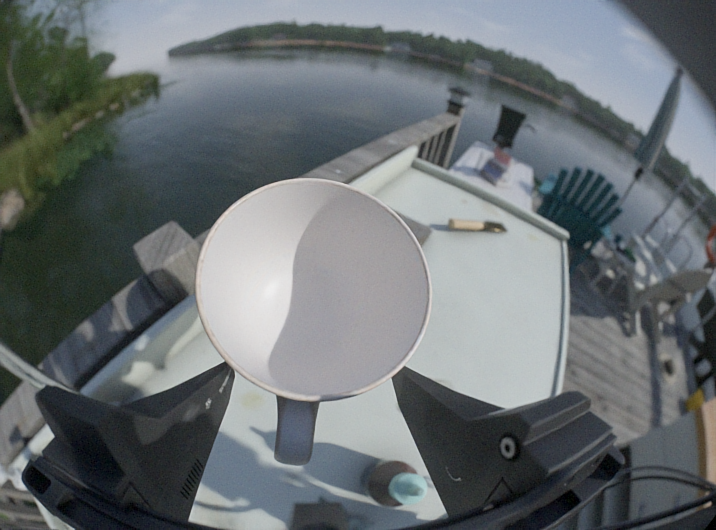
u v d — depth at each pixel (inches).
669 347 48.99
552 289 20.24
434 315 17.49
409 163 32.60
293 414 3.41
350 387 3.65
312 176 23.98
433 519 8.02
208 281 3.92
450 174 31.23
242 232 4.92
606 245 92.37
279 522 7.53
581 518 15.03
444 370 14.55
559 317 17.93
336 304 6.80
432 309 17.84
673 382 37.46
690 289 37.82
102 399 8.45
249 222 4.92
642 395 38.34
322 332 6.41
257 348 5.36
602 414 37.64
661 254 58.18
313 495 8.89
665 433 10.71
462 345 15.88
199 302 3.32
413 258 4.91
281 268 6.64
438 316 17.45
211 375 3.35
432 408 3.11
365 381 3.73
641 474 10.48
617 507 11.15
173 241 13.03
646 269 61.42
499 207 29.33
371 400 12.99
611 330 56.67
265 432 11.00
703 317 48.48
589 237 63.81
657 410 32.86
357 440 11.29
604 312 62.08
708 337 40.00
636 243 59.42
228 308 4.98
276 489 8.85
